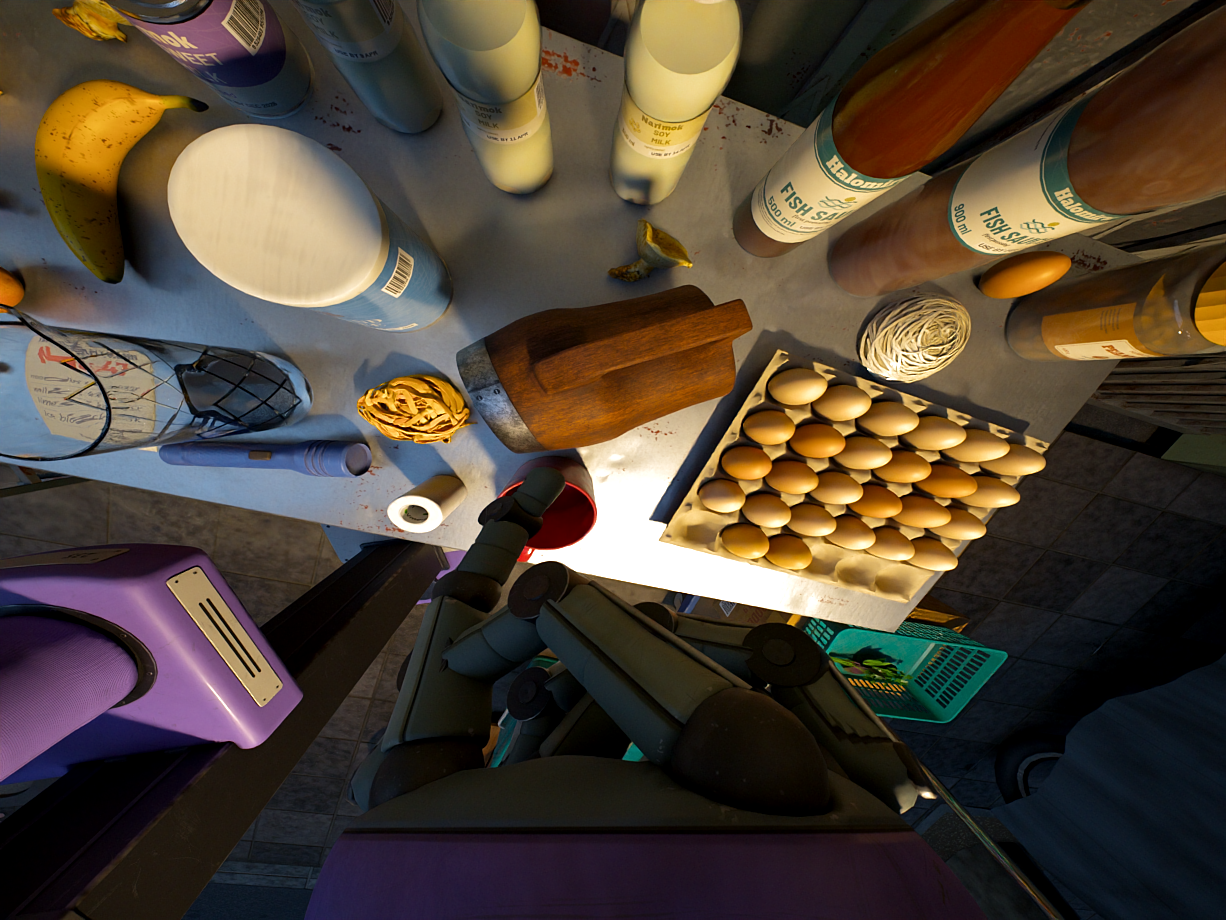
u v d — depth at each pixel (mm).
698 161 303
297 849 1710
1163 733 1306
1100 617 1502
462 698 77
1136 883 1253
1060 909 1755
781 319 347
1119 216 182
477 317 332
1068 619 1497
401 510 311
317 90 276
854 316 349
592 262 323
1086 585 1445
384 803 61
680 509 378
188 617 367
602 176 303
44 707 291
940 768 1767
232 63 234
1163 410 1081
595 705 92
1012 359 371
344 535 936
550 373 216
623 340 199
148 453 356
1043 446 373
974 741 1719
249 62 237
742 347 353
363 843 54
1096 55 315
